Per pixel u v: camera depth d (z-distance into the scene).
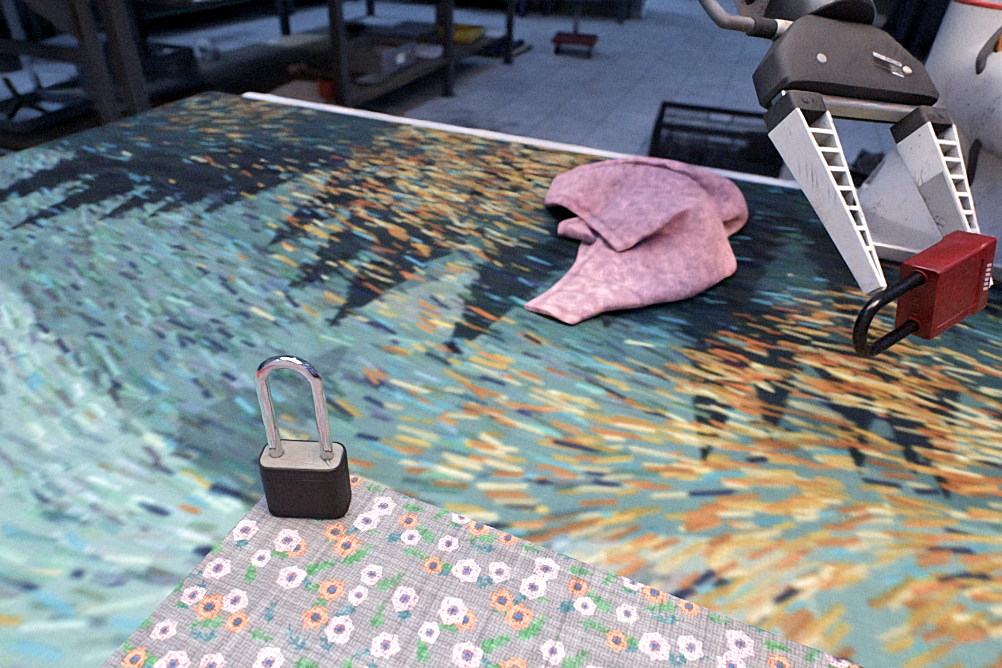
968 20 0.557
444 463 0.389
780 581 0.332
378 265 0.586
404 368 0.463
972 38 0.556
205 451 0.388
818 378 0.476
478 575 0.325
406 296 0.544
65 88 3.706
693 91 4.336
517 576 0.325
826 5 0.361
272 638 0.293
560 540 0.346
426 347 0.485
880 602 0.324
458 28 4.456
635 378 0.466
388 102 3.778
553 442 0.408
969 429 0.437
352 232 0.638
